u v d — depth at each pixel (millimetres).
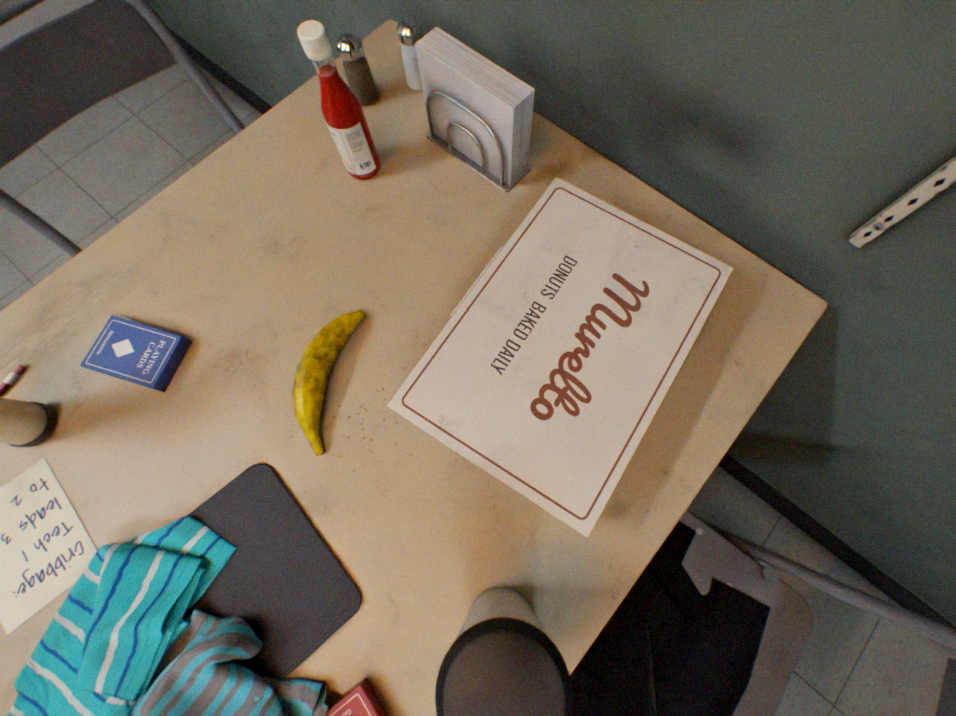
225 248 563
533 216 497
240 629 409
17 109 720
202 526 454
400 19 723
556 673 269
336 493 472
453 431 423
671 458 483
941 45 338
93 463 481
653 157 592
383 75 653
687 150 550
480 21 615
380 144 614
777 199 518
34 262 1395
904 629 1086
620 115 577
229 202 585
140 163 1513
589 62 549
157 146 1535
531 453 417
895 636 1081
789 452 918
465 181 595
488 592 423
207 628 417
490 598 380
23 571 448
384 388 507
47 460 482
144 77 806
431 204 584
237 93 1592
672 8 442
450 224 574
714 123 501
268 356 519
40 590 442
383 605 439
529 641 274
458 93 512
